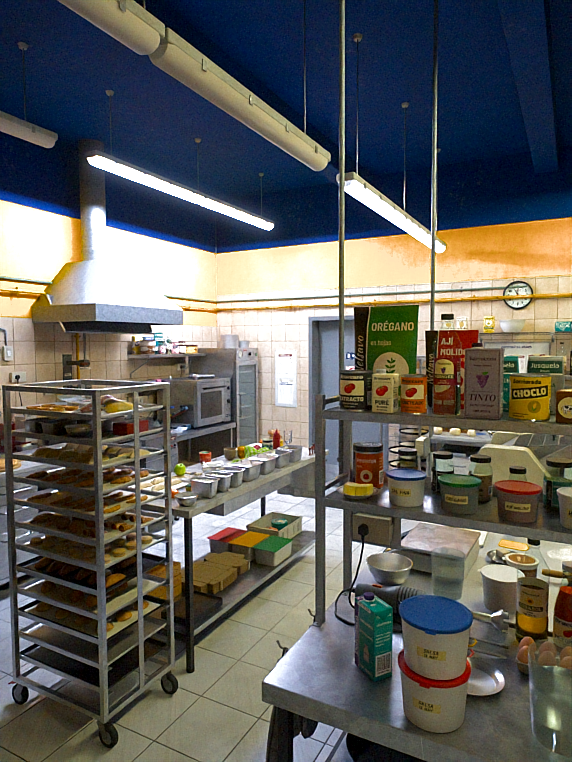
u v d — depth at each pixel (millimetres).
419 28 3129
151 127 4543
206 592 3309
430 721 1187
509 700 1296
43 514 2647
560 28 3135
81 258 5055
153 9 2796
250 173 5783
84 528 2508
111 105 4121
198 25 3090
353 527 1801
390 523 1762
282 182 6111
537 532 1346
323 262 6237
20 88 3841
